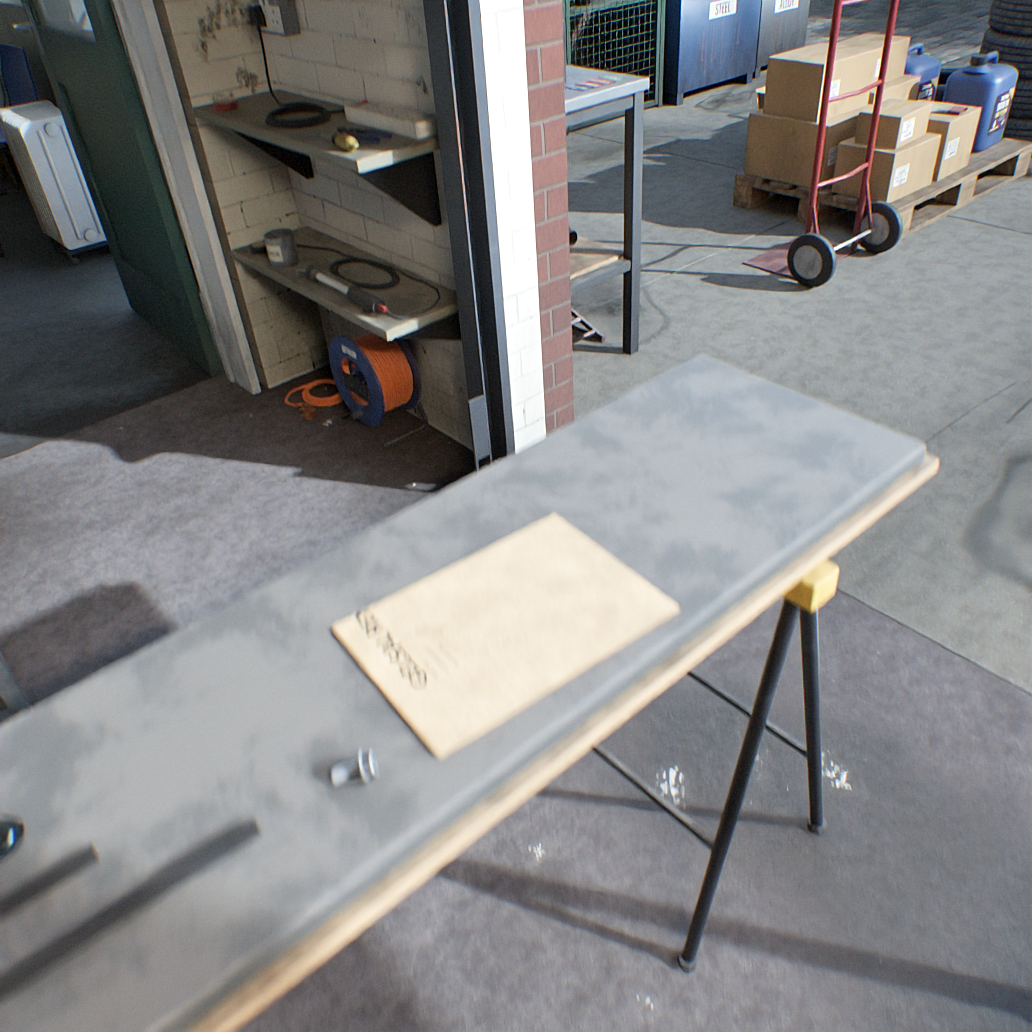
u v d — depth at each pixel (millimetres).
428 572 982
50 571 2219
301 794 758
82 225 3898
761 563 960
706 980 1333
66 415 2860
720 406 1227
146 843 729
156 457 2621
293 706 838
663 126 5245
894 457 1104
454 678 848
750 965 1346
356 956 1394
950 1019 1269
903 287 3250
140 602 2104
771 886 1445
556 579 953
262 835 729
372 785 761
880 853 1479
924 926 1377
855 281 3318
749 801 1573
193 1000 627
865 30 7249
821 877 1452
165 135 2473
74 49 2634
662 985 1331
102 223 3286
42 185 3729
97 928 664
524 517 1052
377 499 2381
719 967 1347
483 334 2175
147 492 2476
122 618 2062
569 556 983
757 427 1178
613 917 1419
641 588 934
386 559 1005
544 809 1586
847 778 1599
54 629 2046
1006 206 3847
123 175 2847
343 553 1018
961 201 3838
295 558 2201
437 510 1073
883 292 3226
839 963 1341
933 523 2158
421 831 727
